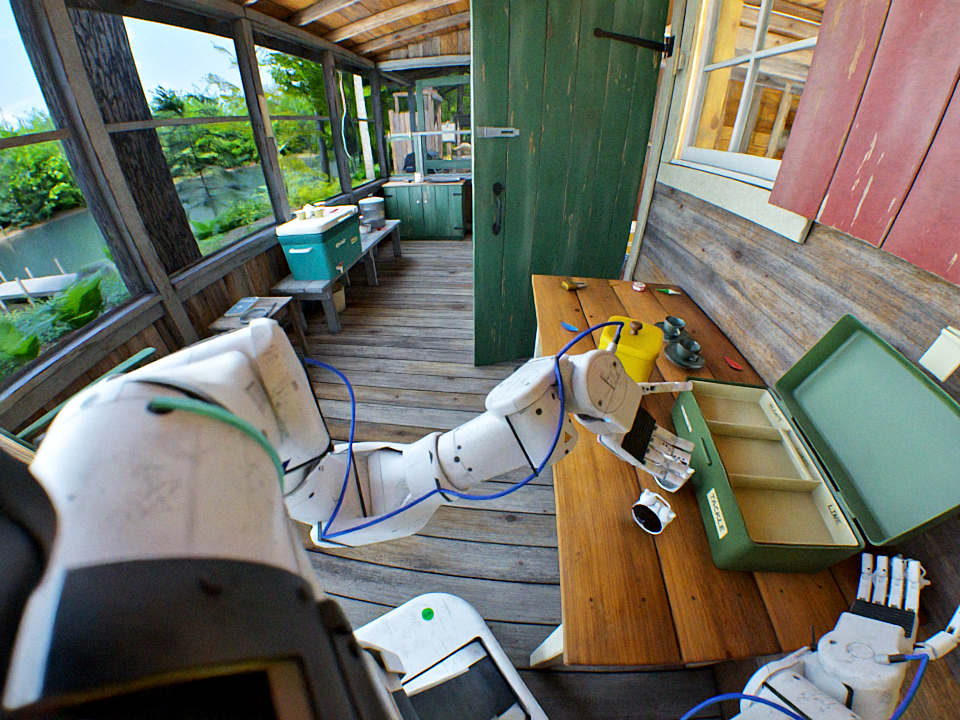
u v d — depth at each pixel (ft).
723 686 2.261
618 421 1.222
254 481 0.351
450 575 3.540
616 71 3.893
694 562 1.408
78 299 7.494
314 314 8.675
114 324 3.503
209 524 0.254
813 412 1.688
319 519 1.171
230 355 0.564
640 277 5.524
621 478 1.850
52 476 0.213
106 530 0.192
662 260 4.669
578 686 2.544
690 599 1.271
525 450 1.159
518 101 3.919
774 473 1.545
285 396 0.605
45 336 8.230
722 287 3.217
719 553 1.352
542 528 3.947
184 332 4.756
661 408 2.299
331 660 0.248
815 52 1.388
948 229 0.858
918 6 0.738
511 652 2.842
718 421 1.755
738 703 2.026
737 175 2.745
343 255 7.437
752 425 1.709
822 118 1.457
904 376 1.189
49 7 1.893
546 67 3.711
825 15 1.238
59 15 2.017
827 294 1.881
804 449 1.521
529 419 1.134
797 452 1.569
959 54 0.651
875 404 1.310
